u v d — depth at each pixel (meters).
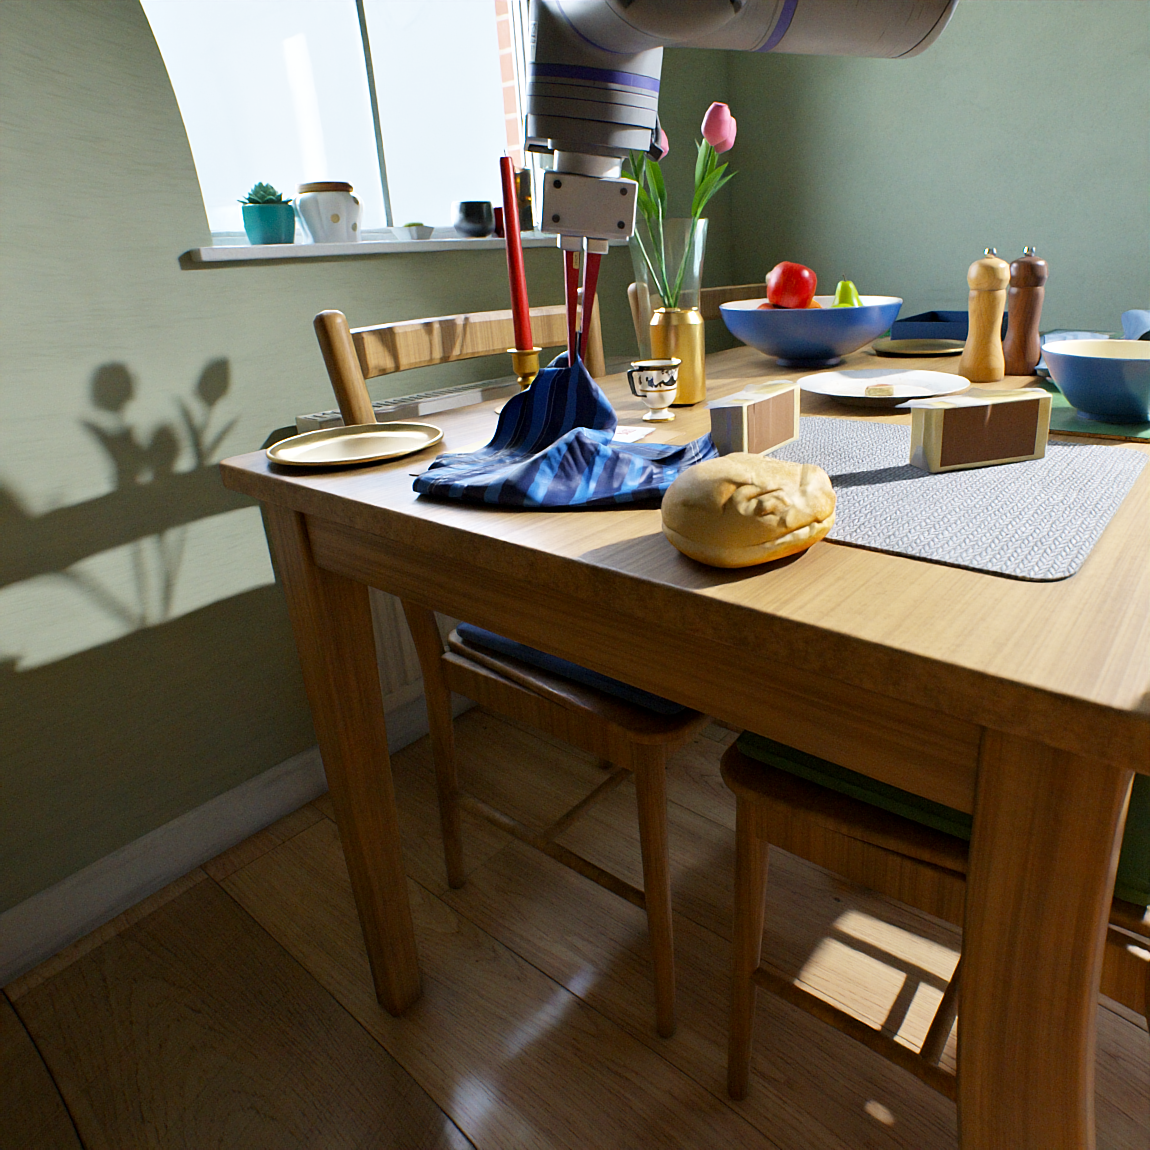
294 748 1.398
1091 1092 0.451
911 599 0.418
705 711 0.511
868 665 0.379
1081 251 1.706
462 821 1.361
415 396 1.415
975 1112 0.457
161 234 1.101
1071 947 0.389
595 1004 1.014
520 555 0.521
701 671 0.503
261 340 1.237
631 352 1.954
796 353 1.198
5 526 1.025
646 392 0.866
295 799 1.398
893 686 0.374
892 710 0.424
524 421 0.724
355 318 1.359
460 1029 0.987
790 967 1.057
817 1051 0.943
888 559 0.472
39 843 1.124
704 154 0.950
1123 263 1.664
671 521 0.472
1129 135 1.595
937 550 0.476
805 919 1.134
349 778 0.878
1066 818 0.372
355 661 0.855
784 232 2.117
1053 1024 0.408
